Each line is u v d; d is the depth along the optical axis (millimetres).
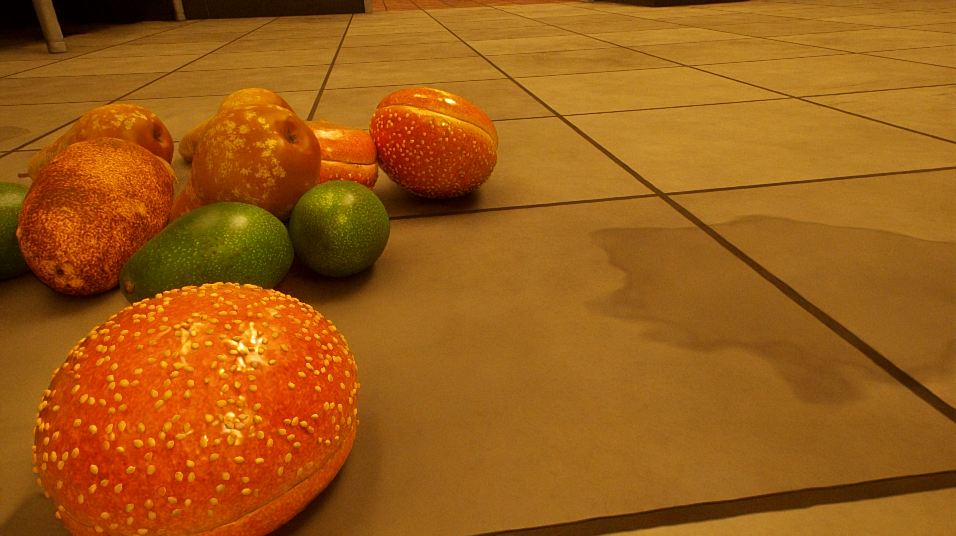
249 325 203
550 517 209
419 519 211
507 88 946
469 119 453
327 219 339
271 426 188
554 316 328
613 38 1488
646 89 892
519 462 233
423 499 219
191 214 329
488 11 2543
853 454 232
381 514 213
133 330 197
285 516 199
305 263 360
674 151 601
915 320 312
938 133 616
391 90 967
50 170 372
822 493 215
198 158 363
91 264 349
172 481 177
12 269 384
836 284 349
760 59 1092
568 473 227
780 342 299
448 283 367
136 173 396
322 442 201
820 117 696
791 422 248
